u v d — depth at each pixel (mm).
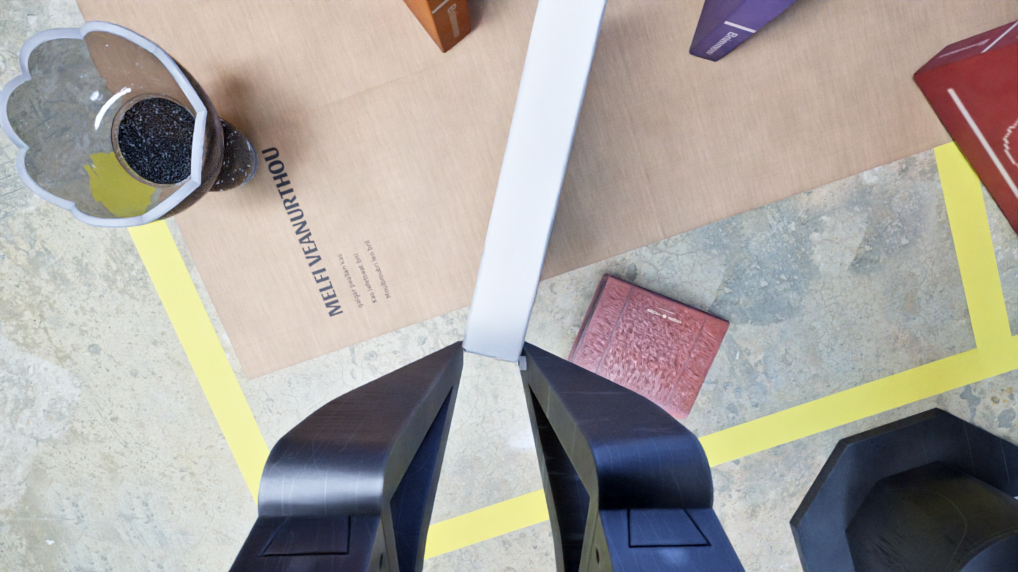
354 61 302
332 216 317
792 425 352
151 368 334
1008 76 261
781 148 316
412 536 93
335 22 298
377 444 70
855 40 307
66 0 296
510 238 126
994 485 353
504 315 129
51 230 318
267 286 323
